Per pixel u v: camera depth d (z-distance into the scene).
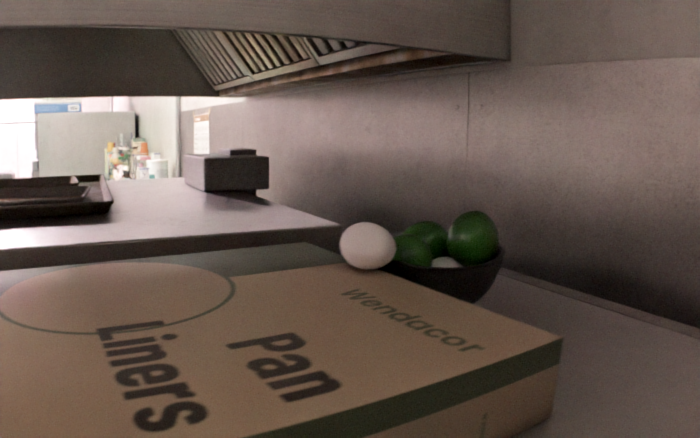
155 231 0.797
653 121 0.587
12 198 1.109
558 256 0.738
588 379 0.389
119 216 0.933
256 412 0.236
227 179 1.320
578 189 0.700
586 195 0.689
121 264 0.491
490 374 0.292
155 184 1.489
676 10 0.538
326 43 1.056
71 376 0.256
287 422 0.228
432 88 0.973
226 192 1.314
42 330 0.314
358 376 0.276
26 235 0.738
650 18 0.572
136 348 0.300
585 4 0.658
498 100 0.826
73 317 0.343
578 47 0.679
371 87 1.159
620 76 0.623
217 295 0.409
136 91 1.732
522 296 0.611
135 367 0.274
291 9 0.620
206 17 0.576
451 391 0.276
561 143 0.721
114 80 1.691
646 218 0.606
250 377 0.271
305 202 1.500
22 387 0.237
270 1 0.607
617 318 0.525
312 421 0.232
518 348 0.311
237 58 1.460
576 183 0.703
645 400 0.346
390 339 0.328
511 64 0.796
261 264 0.508
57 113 4.280
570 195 0.714
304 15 0.629
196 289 0.422
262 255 0.544
